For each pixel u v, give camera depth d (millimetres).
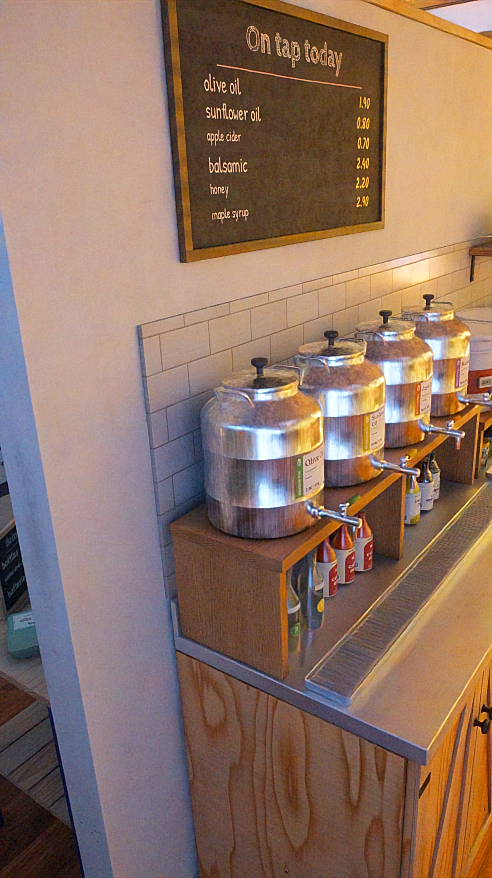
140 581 1416
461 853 1651
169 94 1222
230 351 1499
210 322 1426
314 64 1560
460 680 1331
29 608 1813
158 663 1516
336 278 1815
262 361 1299
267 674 1377
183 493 1457
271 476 1267
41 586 1293
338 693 1310
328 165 1686
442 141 2243
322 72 1592
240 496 1293
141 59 1166
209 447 1307
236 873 1674
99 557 1307
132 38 1142
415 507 1912
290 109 1517
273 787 1467
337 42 1619
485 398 1918
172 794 1656
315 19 1517
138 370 1300
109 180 1160
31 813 2134
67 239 1113
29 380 1104
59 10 1022
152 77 1194
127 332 1259
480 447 2167
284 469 1268
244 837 1600
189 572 1424
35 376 1112
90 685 1351
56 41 1028
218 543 1334
